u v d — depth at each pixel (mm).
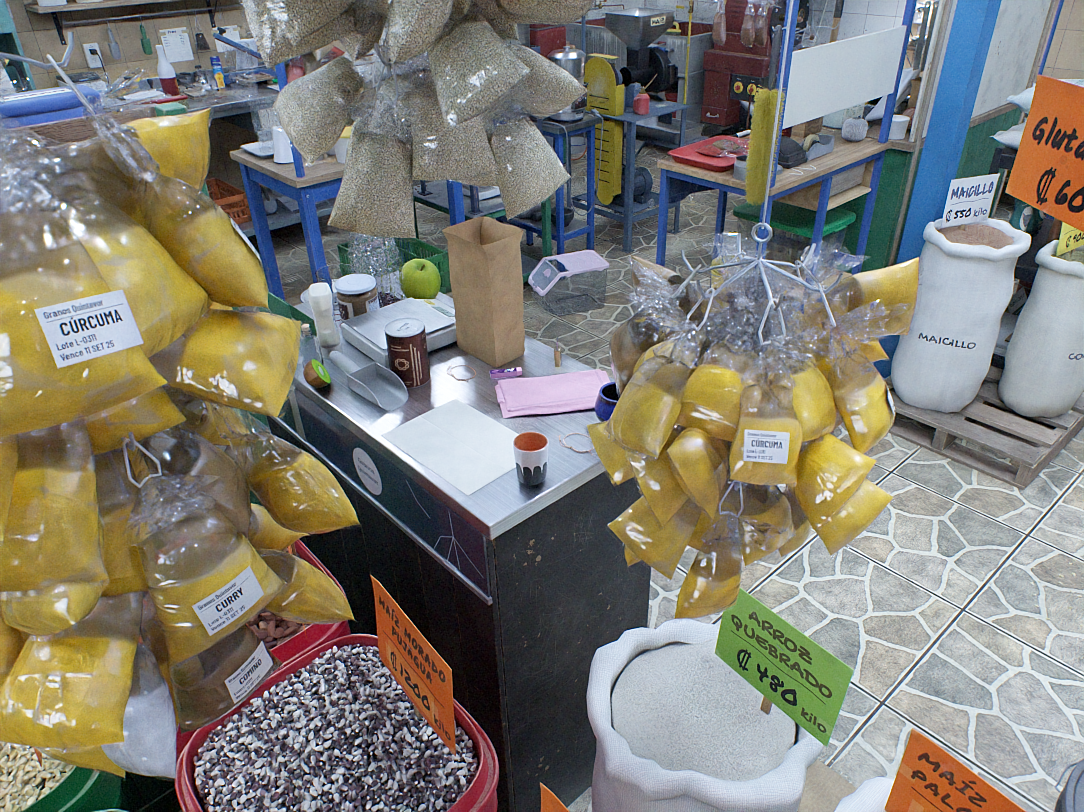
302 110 720
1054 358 2690
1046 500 2640
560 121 3870
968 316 2660
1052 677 2057
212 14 4619
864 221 3007
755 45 5319
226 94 4366
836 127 3214
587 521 1389
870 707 1995
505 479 1270
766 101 2272
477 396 1483
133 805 1704
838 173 2706
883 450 2895
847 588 2333
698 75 5790
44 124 1156
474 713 1550
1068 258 2619
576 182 5667
